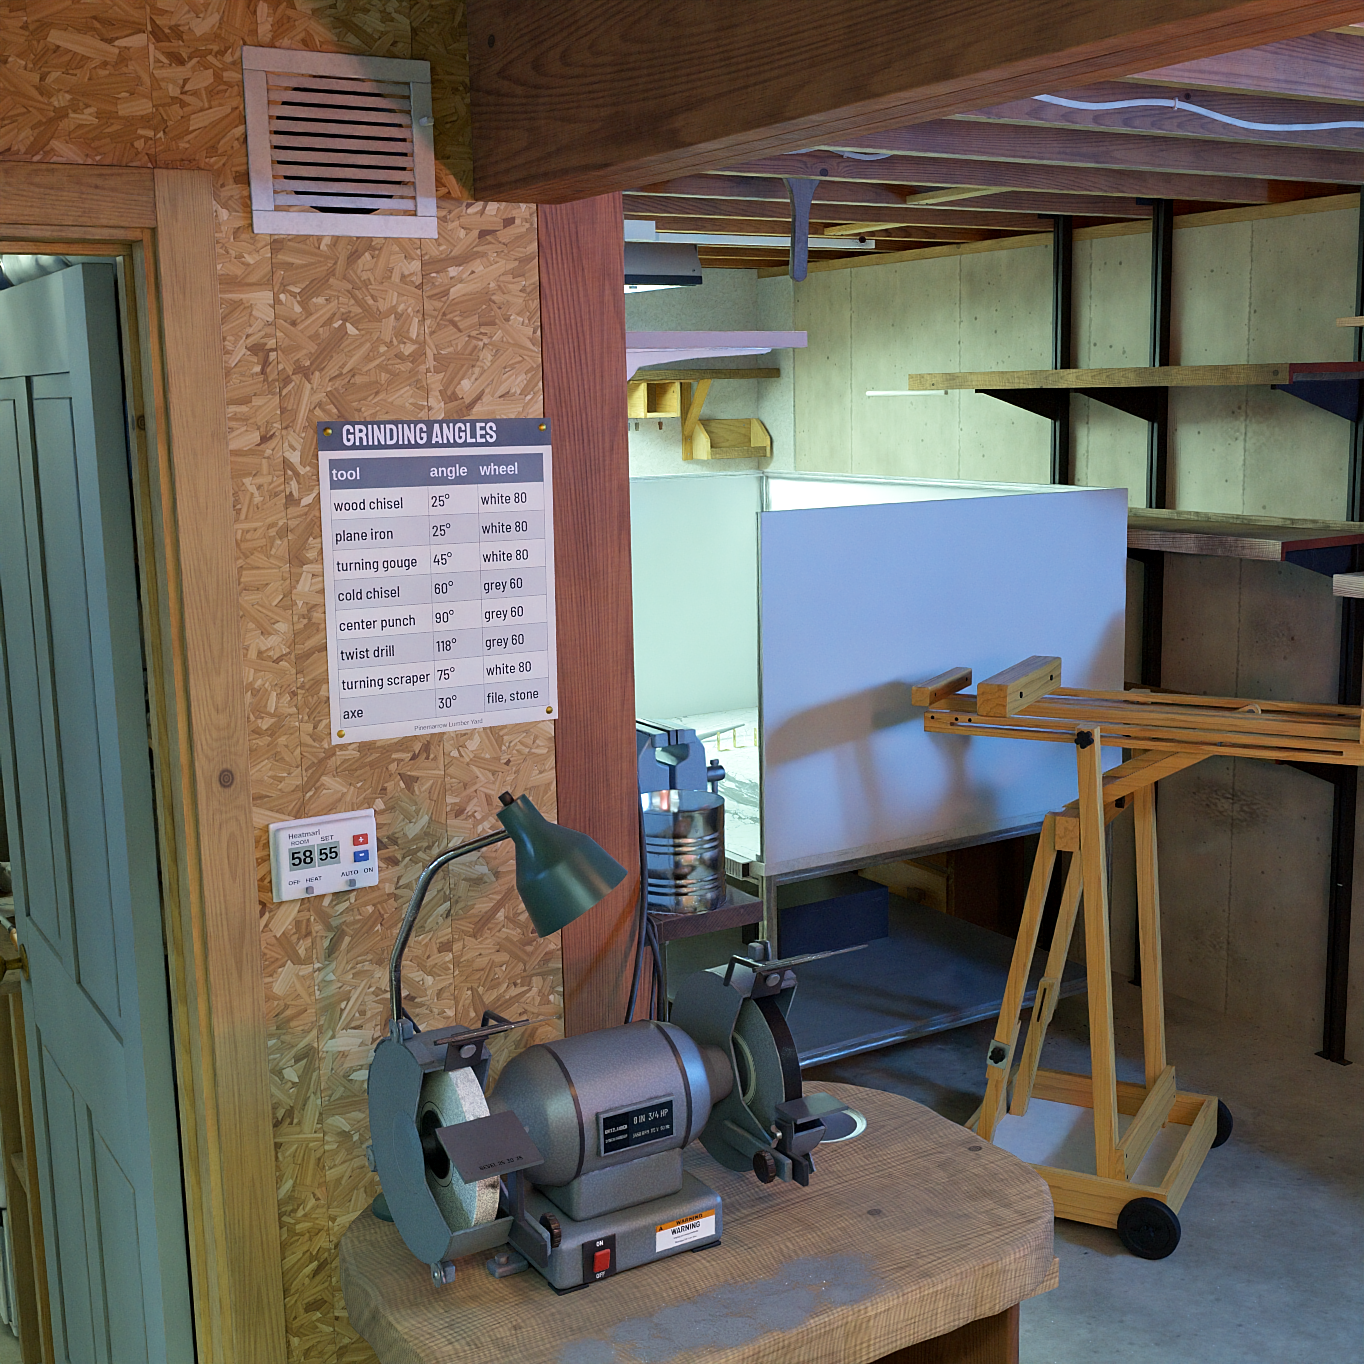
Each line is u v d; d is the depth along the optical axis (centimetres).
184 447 187.6
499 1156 166.5
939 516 417.2
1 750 279.4
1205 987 506.2
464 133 201.0
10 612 259.8
